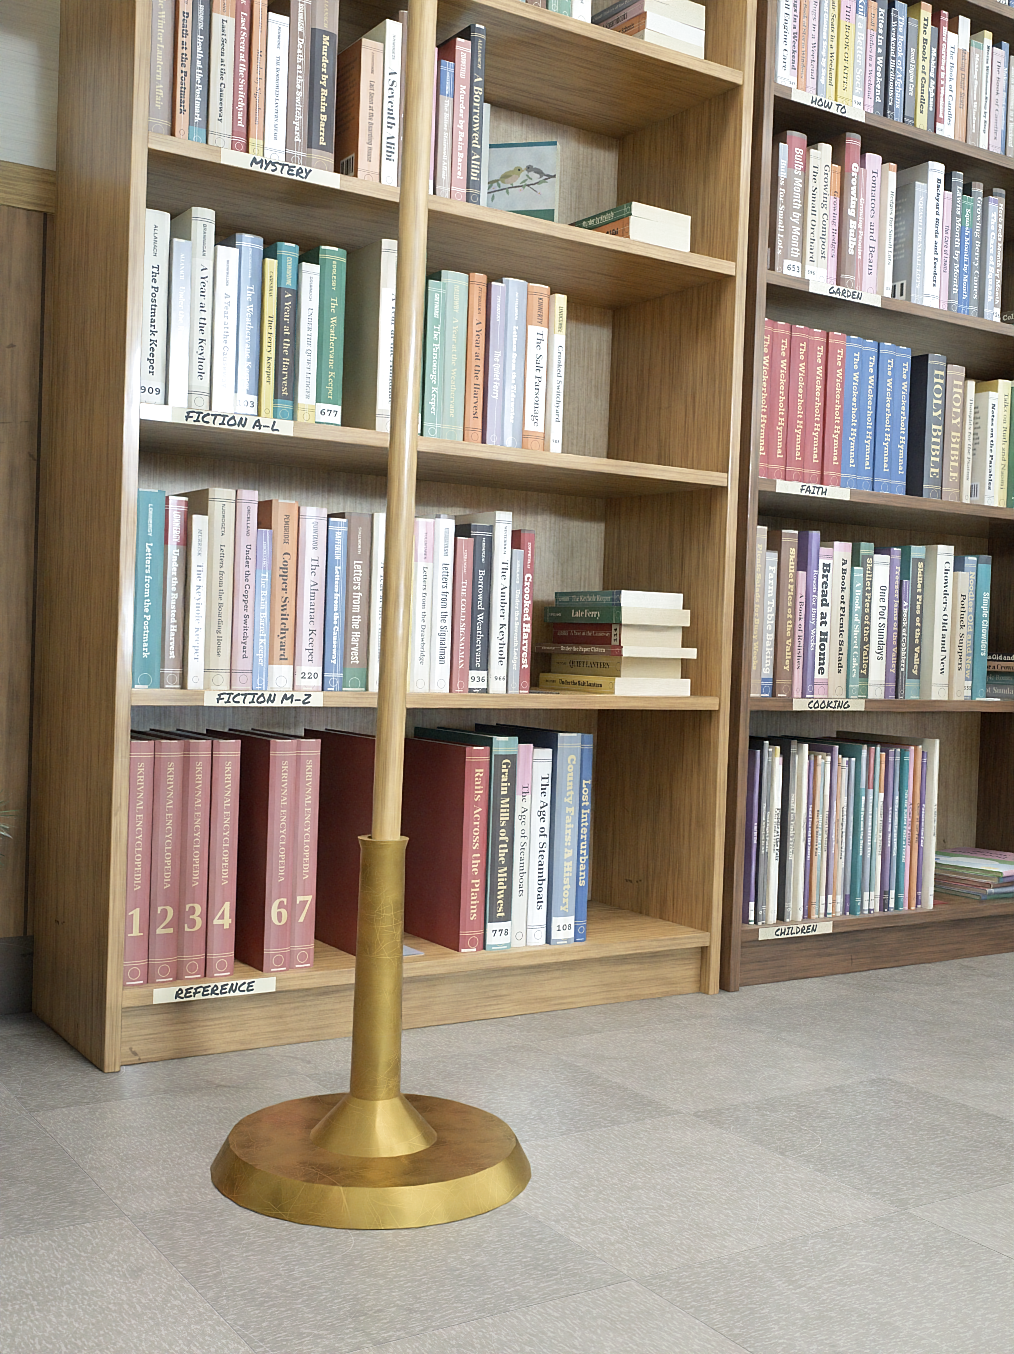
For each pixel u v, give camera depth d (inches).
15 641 73.70
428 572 73.93
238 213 74.10
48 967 72.41
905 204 92.30
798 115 87.07
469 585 75.18
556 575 90.99
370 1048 53.59
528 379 76.94
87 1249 46.43
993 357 102.70
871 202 89.83
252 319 68.67
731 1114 62.28
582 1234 48.99
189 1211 49.77
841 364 88.55
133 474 64.60
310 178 68.72
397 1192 49.38
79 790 68.67
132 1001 65.60
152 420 65.14
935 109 92.38
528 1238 48.51
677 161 87.42
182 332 66.52
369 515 72.34
